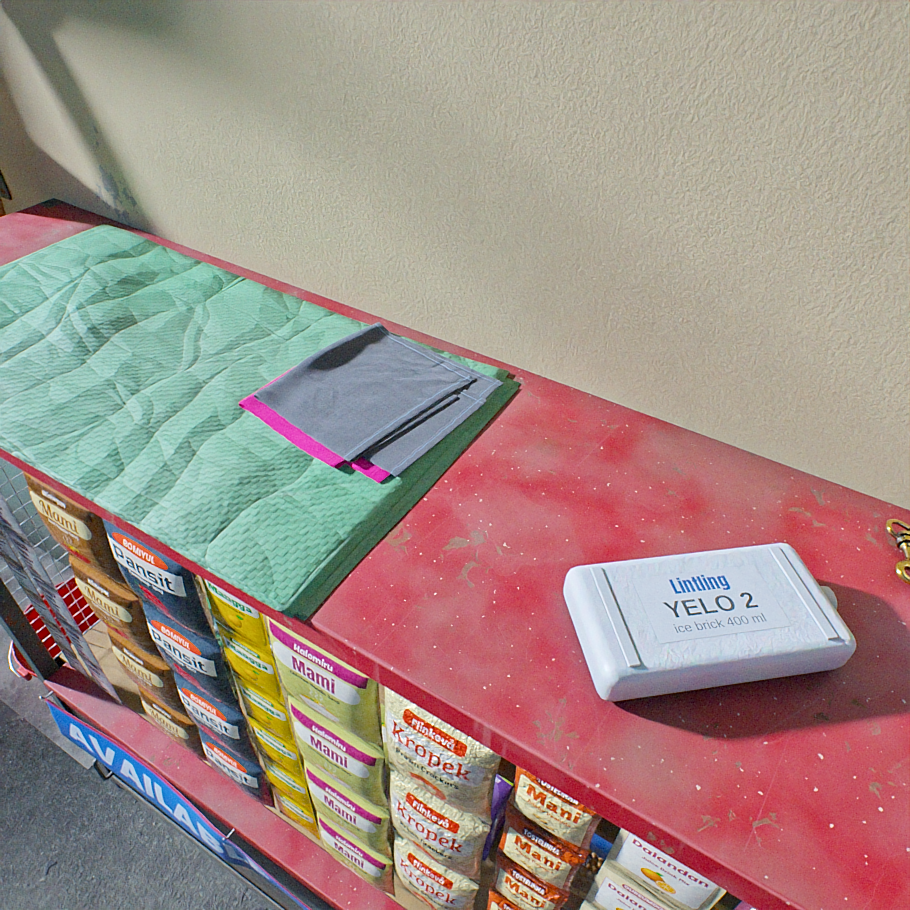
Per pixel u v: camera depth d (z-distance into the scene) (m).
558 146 0.557
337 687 0.606
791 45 0.441
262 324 0.740
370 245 0.718
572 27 0.502
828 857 0.374
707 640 0.434
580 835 0.536
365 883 1.027
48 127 0.887
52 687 1.237
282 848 1.058
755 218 0.510
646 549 0.531
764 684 0.449
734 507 0.568
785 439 0.599
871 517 0.565
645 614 0.447
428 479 0.576
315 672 0.613
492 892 0.744
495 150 0.587
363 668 0.469
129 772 1.221
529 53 0.527
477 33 0.539
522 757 0.421
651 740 0.419
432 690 0.438
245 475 0.565
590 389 0.677
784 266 0.519
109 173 0.876
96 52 0.766
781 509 0.568
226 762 0.991
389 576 0.502
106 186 0.894
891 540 0.547
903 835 0.384
